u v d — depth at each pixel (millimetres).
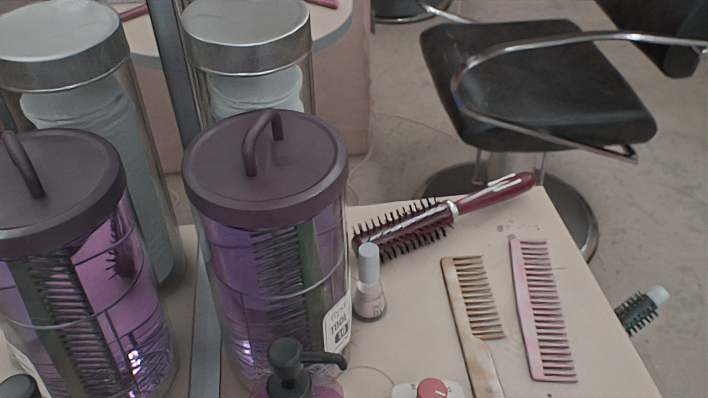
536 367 572
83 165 299
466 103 1548
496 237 700
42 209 246
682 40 1367
